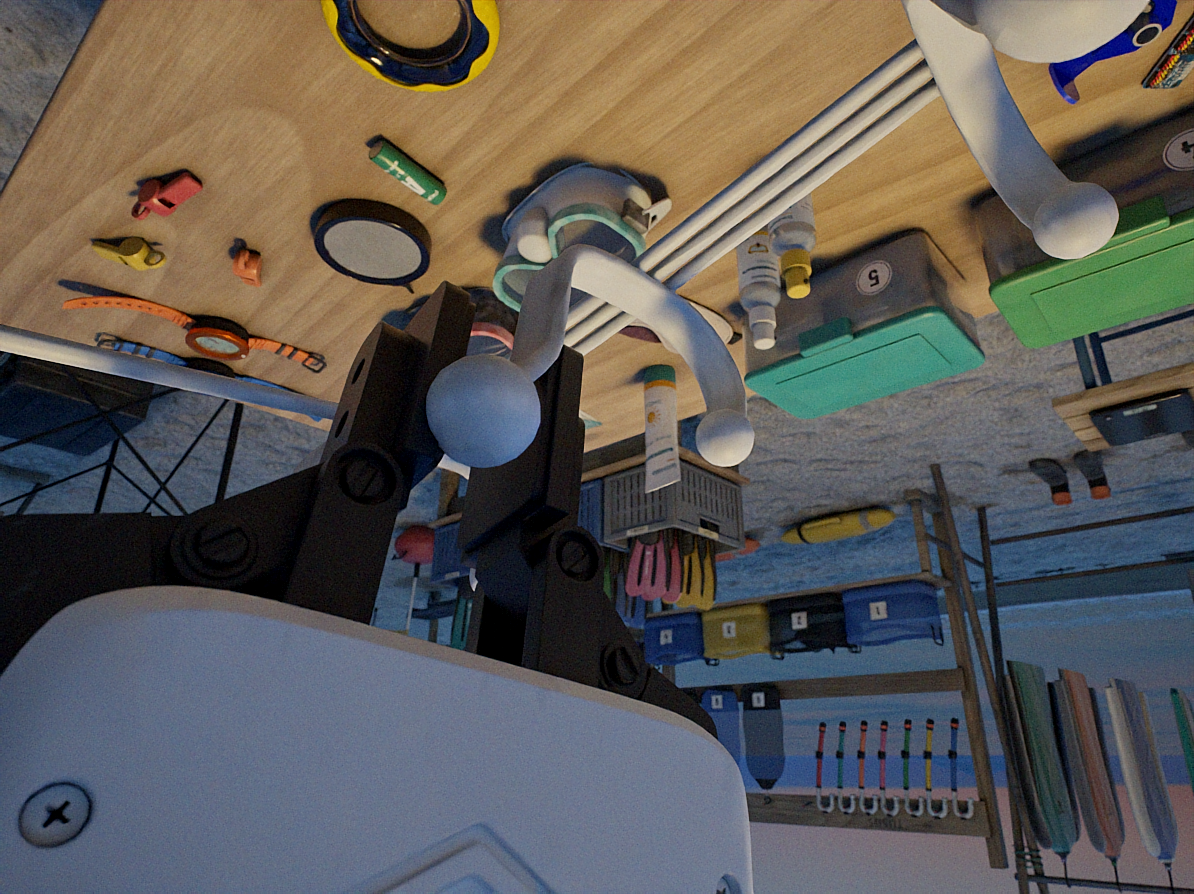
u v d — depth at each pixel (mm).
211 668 78
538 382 150
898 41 497
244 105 547
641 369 919
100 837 67
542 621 123
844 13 478
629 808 101
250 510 107
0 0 1272
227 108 550
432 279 746
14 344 166
